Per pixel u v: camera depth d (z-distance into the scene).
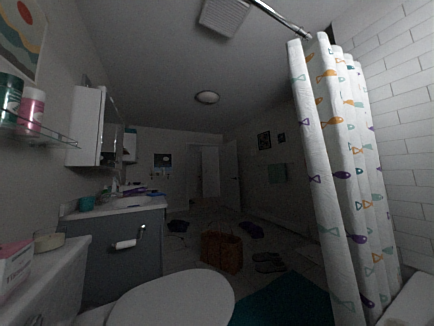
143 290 0.614
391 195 0.725
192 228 2.161
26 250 0.348
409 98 0.683
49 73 0.660
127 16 0.931
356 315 0.463
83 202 0.845
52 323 0.395
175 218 2.659
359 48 0.855
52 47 0.674
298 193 1.915
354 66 0.744
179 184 3.260
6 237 0.484
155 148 3.150
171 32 1.045
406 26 0.698
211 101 1.945
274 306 0.882
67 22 0.783
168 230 2.112
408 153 0.681
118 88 1.706
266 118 2.491
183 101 2.063
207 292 0.593
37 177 0.609
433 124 0.623
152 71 1.439
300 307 0.869
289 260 1.332
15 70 0.497
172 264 1.323
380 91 0.771
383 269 0.524
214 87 1.743
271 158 2.361
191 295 0.580
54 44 0.686
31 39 0.555
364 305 0.479
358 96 0.698
